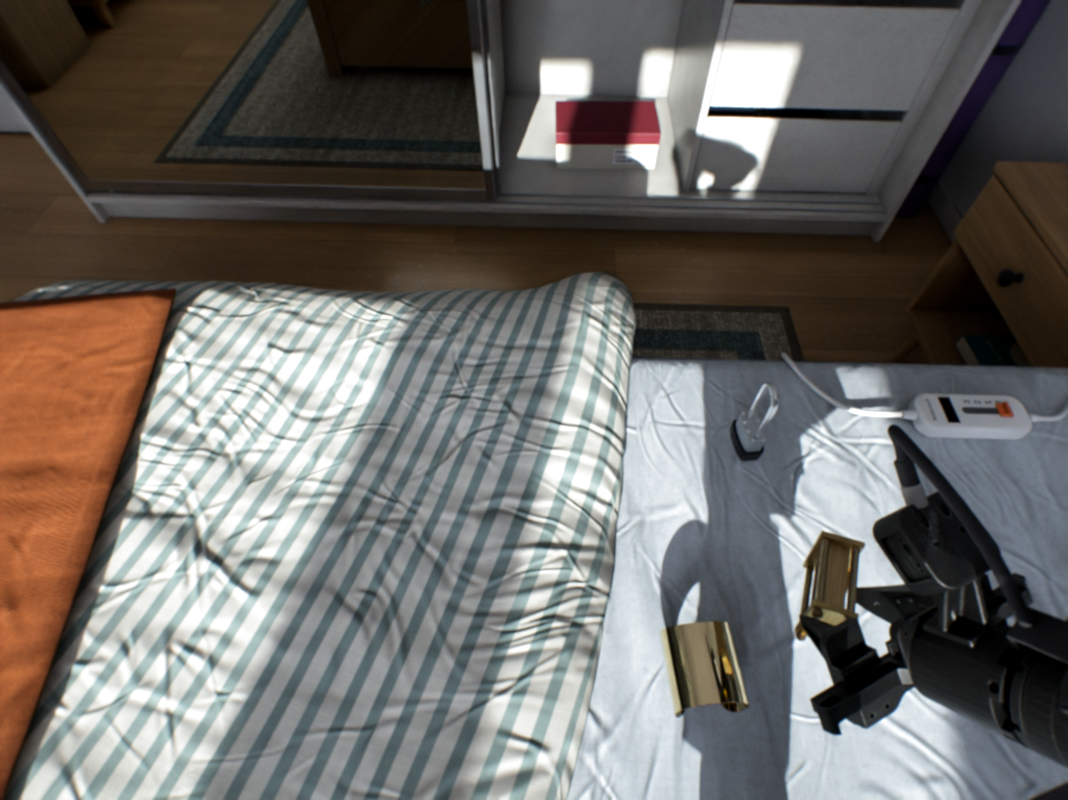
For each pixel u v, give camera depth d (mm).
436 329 624
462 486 527
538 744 380
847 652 356
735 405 671
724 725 480
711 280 1611
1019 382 695
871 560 565
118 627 460
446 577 479
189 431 563
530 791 363
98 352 604
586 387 584
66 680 437
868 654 351
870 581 553
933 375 702
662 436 645
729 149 1593
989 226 1045
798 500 601
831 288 1597
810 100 1478
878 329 1507
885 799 452
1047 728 266
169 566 489
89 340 612
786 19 1329
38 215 1747
